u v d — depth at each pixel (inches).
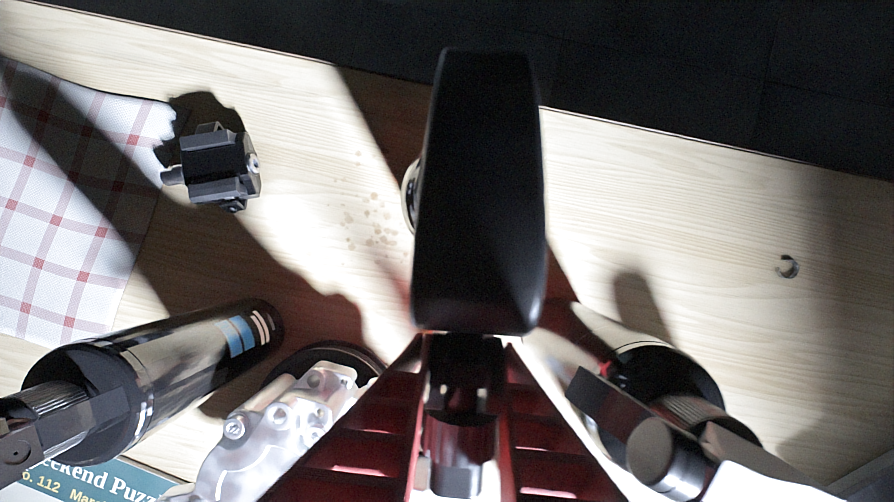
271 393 9.70
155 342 7.85
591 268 12.89
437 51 41.70
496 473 13.04
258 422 8.21
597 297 12.89
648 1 41.15
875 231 12.67
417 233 2.47
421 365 3.41
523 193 2.56
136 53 13.13
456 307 2.49
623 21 41.23
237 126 13.08
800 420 12.80
